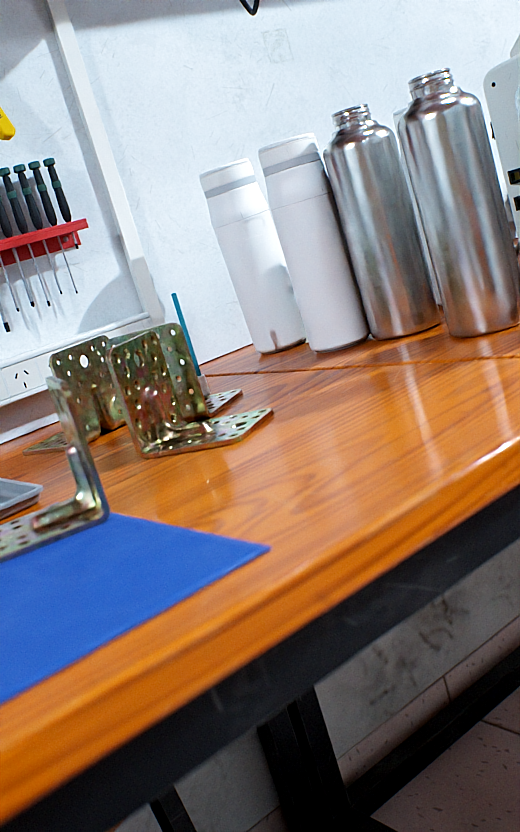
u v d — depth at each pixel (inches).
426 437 24.35
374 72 59.53
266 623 17.51
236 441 30.15
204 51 51.64
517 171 45.28
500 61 67.15
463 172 34.11
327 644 19.04
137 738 16.36
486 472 21.39
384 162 38.88
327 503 21.45
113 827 16.06
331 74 57.31
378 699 60.19
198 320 51.21
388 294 39.99
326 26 57.10
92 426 37.77
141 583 19.65
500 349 32.28
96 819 15.86
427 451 23.12
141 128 49.17
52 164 44.93
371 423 27.49
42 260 45.72
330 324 41.73
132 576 20.25
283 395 35.69
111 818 16.03
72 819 15.59
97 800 15.87
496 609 67.40
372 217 39.26
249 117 53.47
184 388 35.14
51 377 26.89
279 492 23.41
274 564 18.68
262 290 46.20
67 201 46.56
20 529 26.32
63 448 37.77
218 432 31.62
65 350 37.07
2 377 42.98
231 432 31.01
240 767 53.53
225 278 52.33
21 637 18.64
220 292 52.11
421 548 20.74
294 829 53.24
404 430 25.66
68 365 37.10
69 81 46.70
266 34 54.28
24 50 45.28
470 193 34.26
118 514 25.57
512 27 68.02
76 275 46.81
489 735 60.24
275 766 52.26
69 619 18.83
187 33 50.98
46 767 14.83
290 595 17.87
